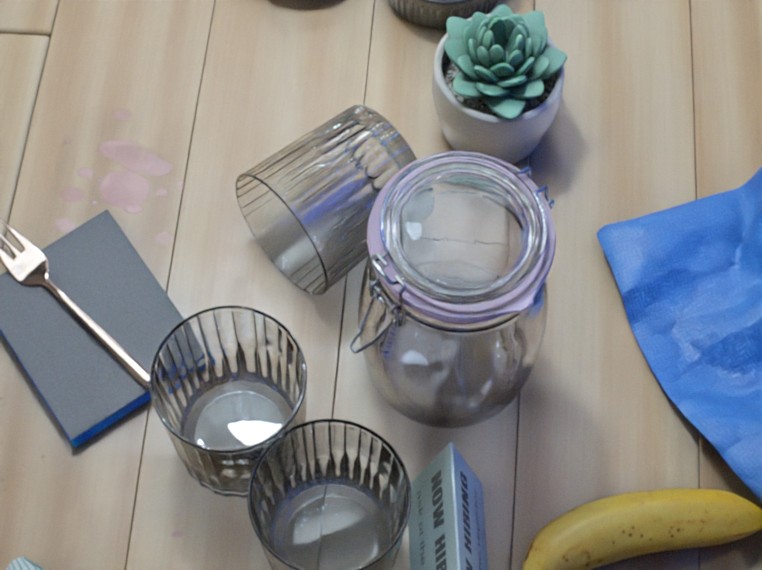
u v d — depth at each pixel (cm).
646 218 94.3
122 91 99.9
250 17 102.7
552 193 96.7
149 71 100.6
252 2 103.3
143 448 88.7
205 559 85.7
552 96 92.1
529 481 88.1
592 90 100.3
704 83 100.7
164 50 101.4
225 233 95.2
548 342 92.1
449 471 81.1
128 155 97.7
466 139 94.1
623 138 98.6
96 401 88.6
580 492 87.8
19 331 90.5
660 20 103.0
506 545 86.3
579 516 83.6
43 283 91.5
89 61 101.0
